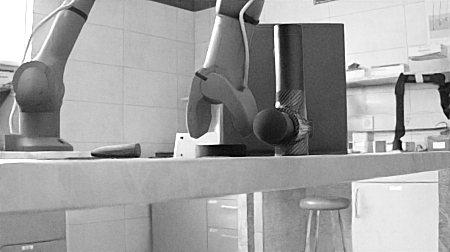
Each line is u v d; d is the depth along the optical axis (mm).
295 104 908
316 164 702
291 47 916
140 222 4208
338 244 3798
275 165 630
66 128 3726
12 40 3551
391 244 2916
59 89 806
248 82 1113
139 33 4302
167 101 4510
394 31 3571
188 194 516
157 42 4452
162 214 4130
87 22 3906
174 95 4577
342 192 3731
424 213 2799
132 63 4232
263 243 3509
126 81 4176
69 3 791
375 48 3663
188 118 899
